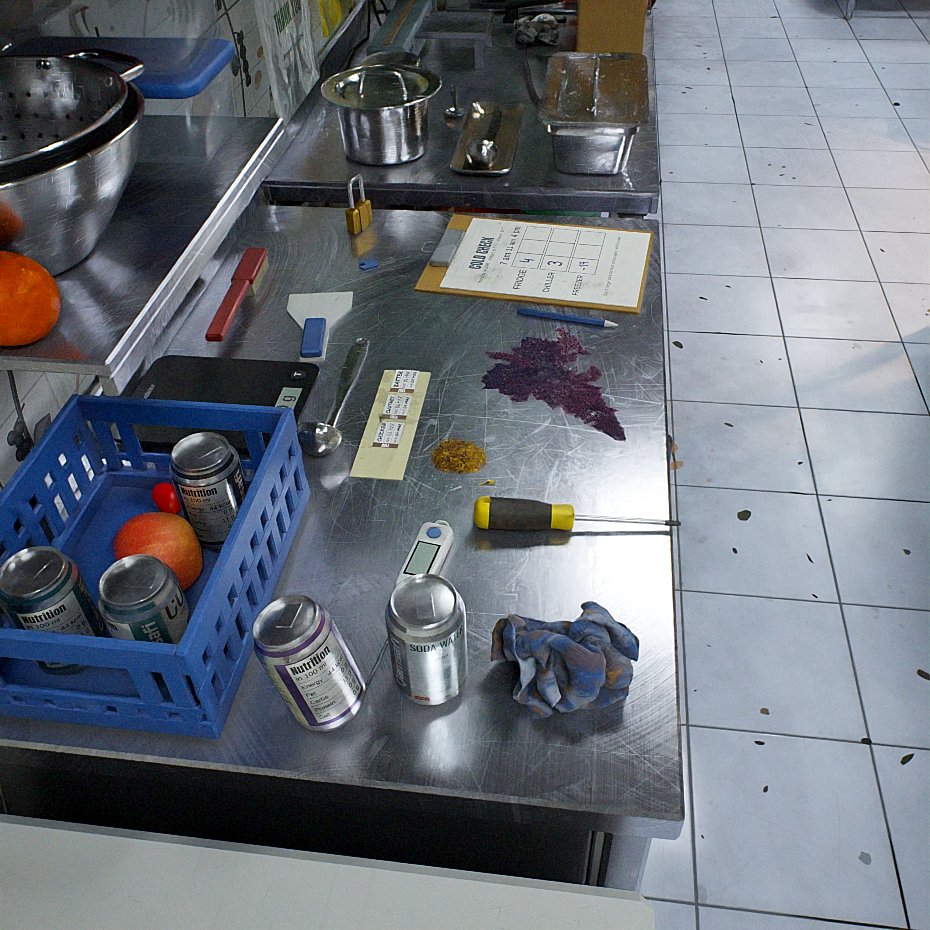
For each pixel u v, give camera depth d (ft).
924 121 12.338
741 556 6.682
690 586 6.488
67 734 2.580
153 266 2.296
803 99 13.031
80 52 2.411
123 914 2.209
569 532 3.100
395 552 3.056
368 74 5.004
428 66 6.310
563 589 2.917
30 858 2.318
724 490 7.197
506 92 5.910
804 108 12.789
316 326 3.983
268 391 3.637
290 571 3.007
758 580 6.510
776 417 7.838
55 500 3.195
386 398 3.670
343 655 2.440
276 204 5.554
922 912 4.809
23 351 2.034
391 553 3.053
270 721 2.592
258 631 2.380
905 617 6.230
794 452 7.501
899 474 7.272
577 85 5.101
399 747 2.519
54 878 2.278
